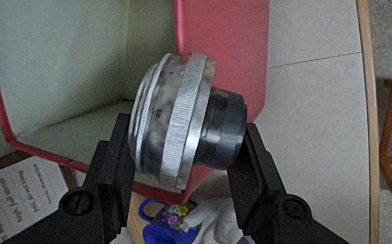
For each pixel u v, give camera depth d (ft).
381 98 3.451
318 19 1.089
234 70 0.730
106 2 1.249
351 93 1.124
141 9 1.381
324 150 1.266
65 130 1.007
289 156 1.364
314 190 1.356
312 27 1.112
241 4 0.720
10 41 0.857
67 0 1.040
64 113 1.127
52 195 1.367
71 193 0.222
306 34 1.134
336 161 1.253
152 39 1.366
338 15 1.045
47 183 1.349
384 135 3.209
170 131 0.247
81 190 0.227
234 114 0.292
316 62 1.155
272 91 1.298
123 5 1.368
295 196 0.265
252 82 0.966
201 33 0.498
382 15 3.127
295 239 0.220
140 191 0.600
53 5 0.981
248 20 0.811
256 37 0.944
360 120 1.140
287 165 1.386
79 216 0.204
